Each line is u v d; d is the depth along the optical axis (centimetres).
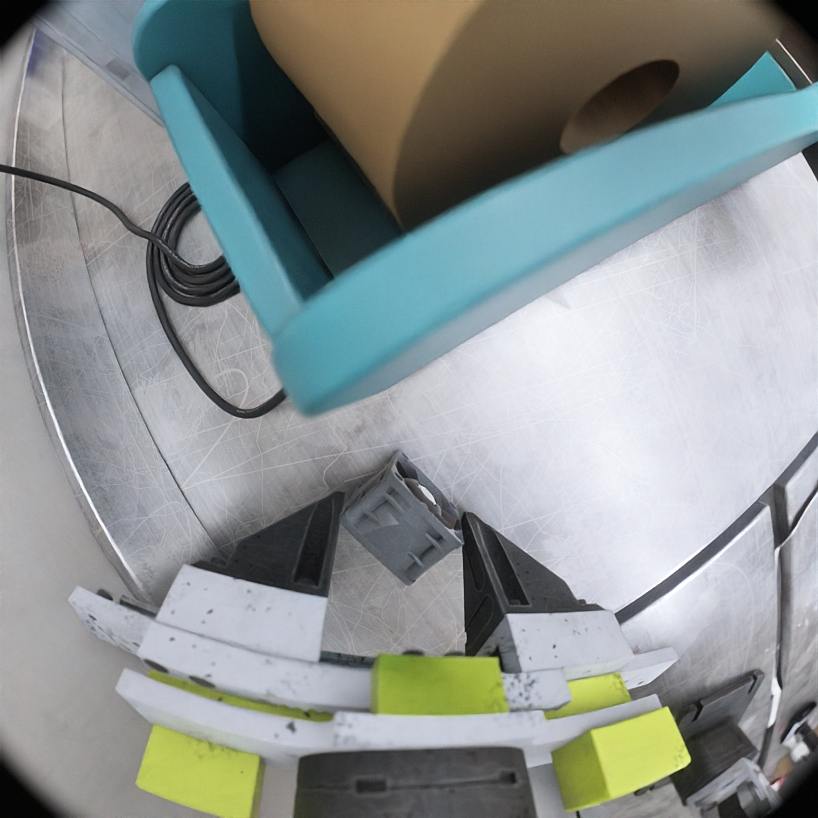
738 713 20.3
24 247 11.1
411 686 6.0
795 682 20.8
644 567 16.2
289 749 5.1
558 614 9.6
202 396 16.6
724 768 14.3
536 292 8.6
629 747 5.1
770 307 14.4
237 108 8.8
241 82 7.8
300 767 5.2
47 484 10.3
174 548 14.5
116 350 16.7
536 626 9.1
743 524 20.2
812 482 18.8
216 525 17.2
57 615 7.8
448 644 17.2
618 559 16.3
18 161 10.5
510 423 15.9
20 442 9.6
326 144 13.2
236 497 17.0
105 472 12.7
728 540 20.2
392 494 12.8
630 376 15.4
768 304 14.4
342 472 16.5
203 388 16.1
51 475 10.7
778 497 20.4
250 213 5.9
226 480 16.9
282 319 6.0
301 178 13.4
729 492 15.6
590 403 15.6
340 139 6.5
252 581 8.6
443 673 6.4
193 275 16.1
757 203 13.7
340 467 16.5
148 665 5.5
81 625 8.5
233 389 16.5
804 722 19.9
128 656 9.6
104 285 16.4
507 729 5.2
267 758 5.9
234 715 5.1
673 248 14.6
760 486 15.4
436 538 12.7
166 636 6.0
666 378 15.3
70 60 14.6
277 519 17.0
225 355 16.3
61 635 7.4
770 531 19.5
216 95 7.8
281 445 16.6
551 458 16.0
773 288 14.3
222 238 5.9
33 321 11.2
